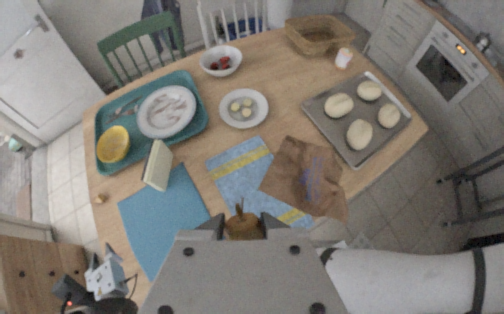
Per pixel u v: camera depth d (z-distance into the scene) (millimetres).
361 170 525
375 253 274
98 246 1072
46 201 1169
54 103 1177
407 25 1230
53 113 1236
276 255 95
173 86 608
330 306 59
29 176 1253
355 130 525
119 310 196
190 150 547
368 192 1262
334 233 1154
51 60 903
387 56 1617
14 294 334
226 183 505
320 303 60
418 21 1106
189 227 460
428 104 1426
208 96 626
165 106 592
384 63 1752
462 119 1133
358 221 1181
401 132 582
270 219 158
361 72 695
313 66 694
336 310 56
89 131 576
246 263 89
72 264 843
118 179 507
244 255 95
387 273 225
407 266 214
